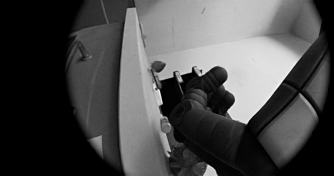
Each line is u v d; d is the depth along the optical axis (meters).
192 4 1.013
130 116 0.082
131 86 0.104
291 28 2.001
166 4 0.923
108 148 0.077
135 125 0.078
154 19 0.956
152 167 0.060
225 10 1.193
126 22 0.221
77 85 0.118
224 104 0.102
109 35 0.214
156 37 1.062
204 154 0.052
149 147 0.068
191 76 0.528
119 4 0.707
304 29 1.795
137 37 0.176
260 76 1.040
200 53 1.258
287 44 1.609
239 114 0.746
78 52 0.167
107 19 0.706
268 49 1.437
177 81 0.426
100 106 0.103
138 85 0.105
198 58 1.186
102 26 0.247
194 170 0.088
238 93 0.878
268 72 1.090
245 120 0.715
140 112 0.086
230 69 1.087
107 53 0.169
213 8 1.123
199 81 0.070
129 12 0.272
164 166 0.068
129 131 0.074
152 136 0.074
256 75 1.046
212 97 0.096
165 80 0.472
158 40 1.088
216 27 1.281
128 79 0.110
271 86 0.952
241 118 0.725
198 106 0.059
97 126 0.088
